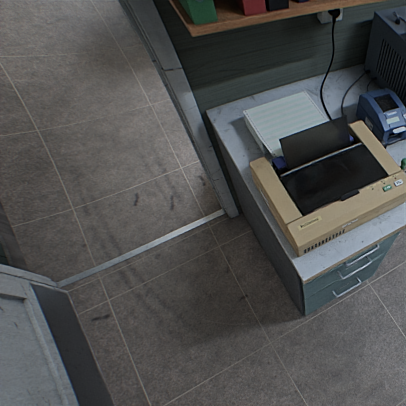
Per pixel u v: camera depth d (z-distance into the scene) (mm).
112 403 1227
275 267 1506
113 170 1670
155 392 1293
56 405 1016
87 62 1937
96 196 1592
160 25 755
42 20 1997
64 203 1545
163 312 1431
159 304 1442
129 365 1314
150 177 1696
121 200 1610
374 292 1679
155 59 858
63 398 1043
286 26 961
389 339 1593
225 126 1030
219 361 1398
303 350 1493
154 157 1752
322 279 1093
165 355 1359
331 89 1191
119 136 1764
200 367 1370
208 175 1387
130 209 1600
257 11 661
